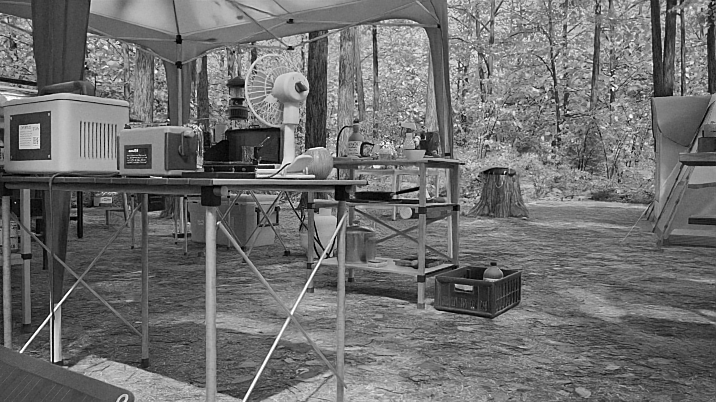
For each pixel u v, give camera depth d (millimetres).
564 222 8847
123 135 1264
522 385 1741
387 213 10739
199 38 5835
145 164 1213
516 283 2855
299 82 1248
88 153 1395
